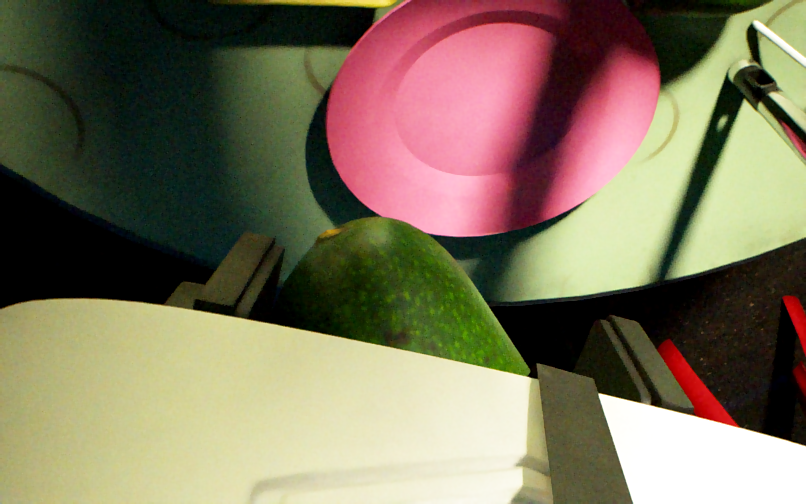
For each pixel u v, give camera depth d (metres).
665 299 1.776
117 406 0.057
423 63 0.401
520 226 0.505
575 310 1.739
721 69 0.450
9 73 0.343
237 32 0.363
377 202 0.462
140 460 0.052
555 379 0.079
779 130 0.421
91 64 0.354
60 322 0.066
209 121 0.403
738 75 0.443
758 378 2.157
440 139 0.448
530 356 1.842
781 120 0.418
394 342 0.128
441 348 0.131
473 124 0.444
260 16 0.358
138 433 0.055
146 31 0.348
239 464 0.054
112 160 0.406
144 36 0.350
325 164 0.449
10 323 0.064
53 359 0.060
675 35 0.422
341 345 0.075
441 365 0.077
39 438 0.051
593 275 0.589
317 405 0.064
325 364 0.071
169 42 0.357
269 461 0.055
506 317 1.706
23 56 0.338
